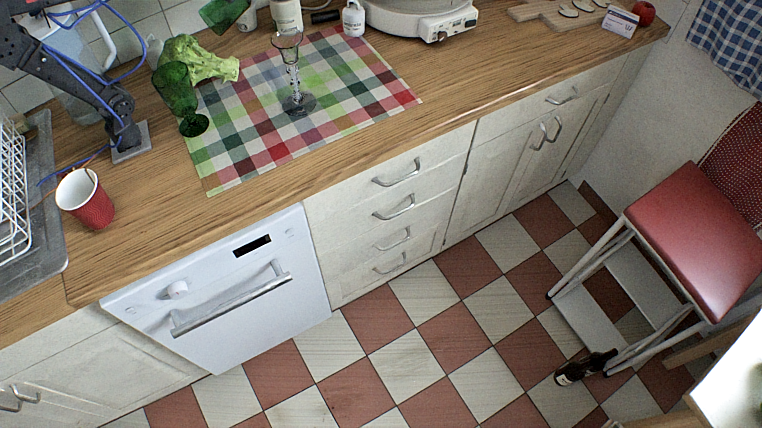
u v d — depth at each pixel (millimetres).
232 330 1134
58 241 736
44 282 696
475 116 922
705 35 959
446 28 978
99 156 845
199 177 814
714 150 1148
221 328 1089
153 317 874
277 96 922
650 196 1103
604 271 1653
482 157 1174
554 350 1496
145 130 867
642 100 1342
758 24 807
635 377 1428
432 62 978
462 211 1394
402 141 857
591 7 1087
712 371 727
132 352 991
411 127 875
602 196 1731
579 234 1741
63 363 853
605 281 1631
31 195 800
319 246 1067
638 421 1015
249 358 1374
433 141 963
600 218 1780
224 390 1428
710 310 931
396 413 1396
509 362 1480
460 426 1370
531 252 1702
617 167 1587
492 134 1086
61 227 753
